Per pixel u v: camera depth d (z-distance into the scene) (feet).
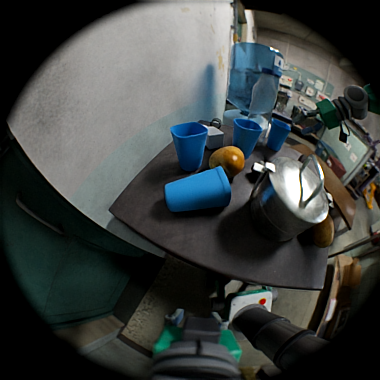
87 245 1.169
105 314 1.359
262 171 0.520
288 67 3.771
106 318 1.305
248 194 0.823
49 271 0.467
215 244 0.636
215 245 0.632
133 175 1.063
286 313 1.611
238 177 0.913
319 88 3.566
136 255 2.579
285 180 0.447
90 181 0.642
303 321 1.168
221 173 0.649
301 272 0.468
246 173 0.939
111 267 1.742
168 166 0.984
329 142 4.965
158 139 1.184
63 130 0.317
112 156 0.759
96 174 0.676
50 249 0.566
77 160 0.491
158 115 1.005
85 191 0.620
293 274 0.474
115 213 0.735
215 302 1.500
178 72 0.848
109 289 1.678
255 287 2.379
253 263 0.558
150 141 1.089
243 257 0.584
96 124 0.512
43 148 0.236
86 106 0.375
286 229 0.467
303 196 0.390
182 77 0.947
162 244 0.634
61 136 0.321
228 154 0.759
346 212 1.925
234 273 0.534
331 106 0.369
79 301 0.805
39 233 0.449
